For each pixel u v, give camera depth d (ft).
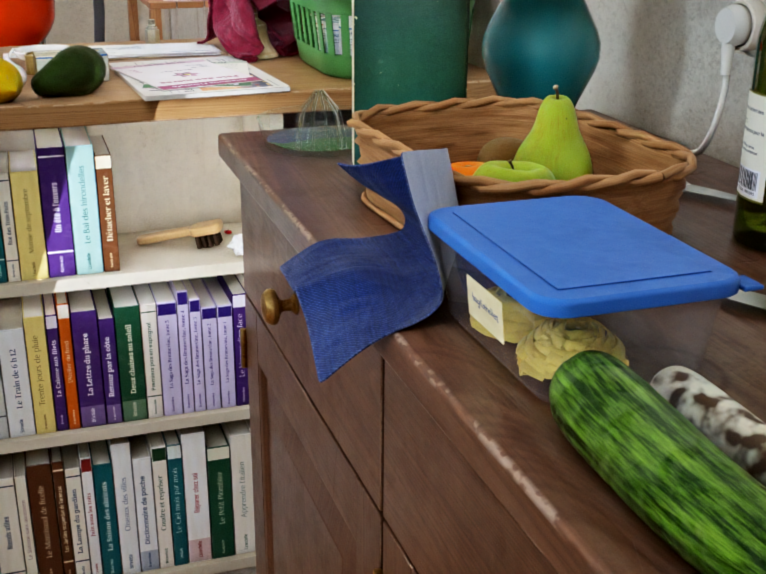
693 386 1.786
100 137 5.150
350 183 3.294
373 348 2.587
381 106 3.189
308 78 5.175
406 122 3.244
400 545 2.576
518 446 1.783
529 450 1.771
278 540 4.038
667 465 1.486
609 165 3.017
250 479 5.650
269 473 4.164
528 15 3.535
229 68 5.282
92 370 5.160
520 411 1.900
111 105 4.645
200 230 5.280
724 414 1.702
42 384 5.103
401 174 2.533
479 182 2.431
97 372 5.171
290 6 5.611
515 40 3.548
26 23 8.942
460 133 3.316
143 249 5.328
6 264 4.957
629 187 2.509
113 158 5.428
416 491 2.395
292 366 3.458
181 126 5.484
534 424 1.855
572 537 1.546
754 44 3.303
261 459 4.167
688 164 2.605
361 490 2.831
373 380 2.616
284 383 3.607
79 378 5.152
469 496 2.087
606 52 4.356
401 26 3.334
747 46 3.306
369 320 2.298
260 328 3.898
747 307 2.368
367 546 2.836
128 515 5.490
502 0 3.646
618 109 4.318
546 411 1.901
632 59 4.178
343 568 3.140
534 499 1.649
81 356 5.118
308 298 2.443
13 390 5.066
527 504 1.670
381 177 2.571
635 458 1.536
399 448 2.478
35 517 5.327
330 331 2.360
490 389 1.981
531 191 2.412
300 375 3.363
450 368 2.064
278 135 3.893
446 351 2.137
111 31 16.716
